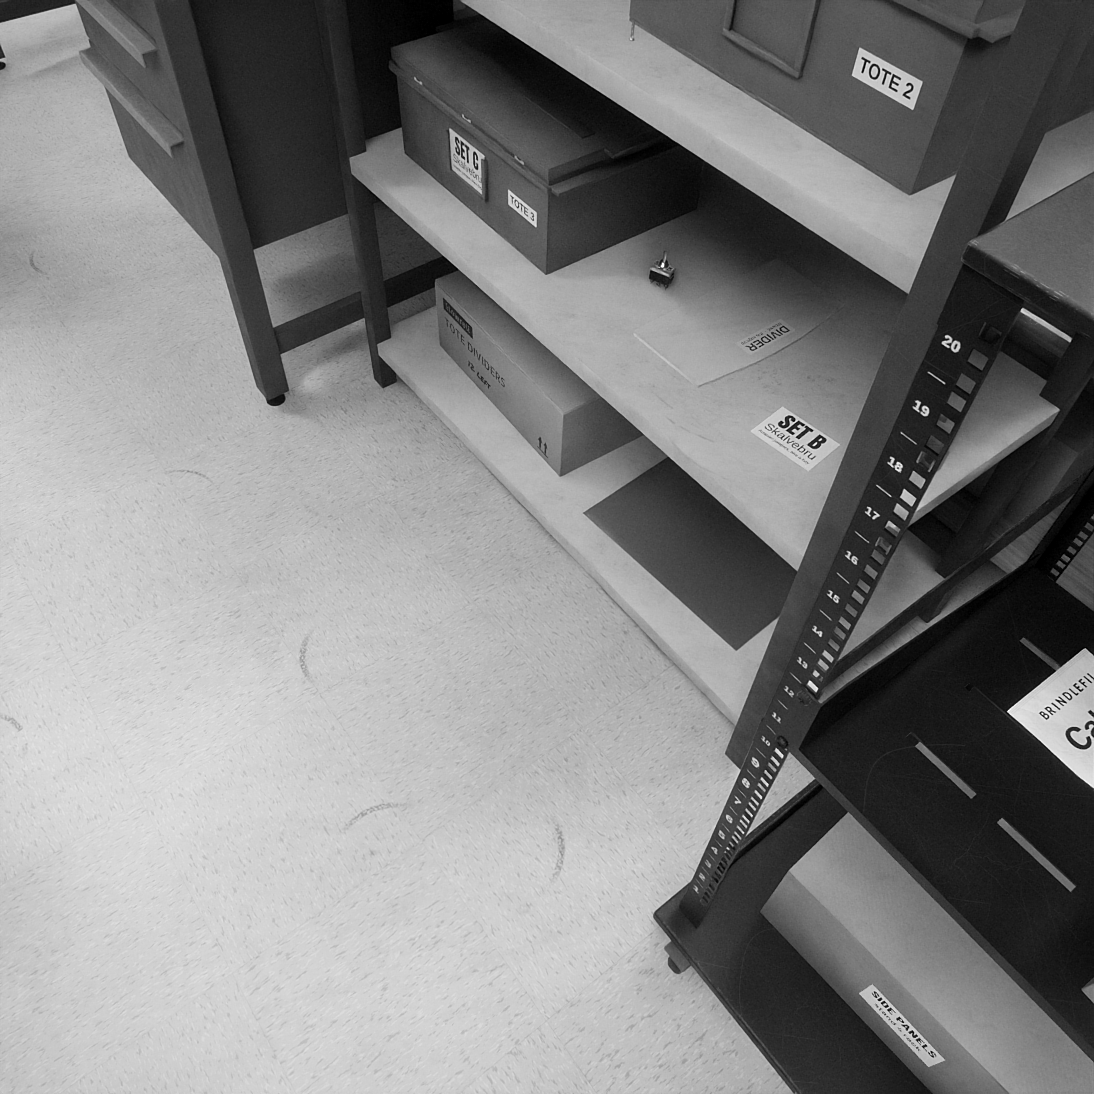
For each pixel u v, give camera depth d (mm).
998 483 1396
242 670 1578
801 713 750
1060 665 851
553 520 1635
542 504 1656
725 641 1494
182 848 1395
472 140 1394
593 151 1291
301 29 1522
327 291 2184
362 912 1346
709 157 914
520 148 1293
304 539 1747
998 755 796
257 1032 1250
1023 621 879
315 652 1602
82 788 1446
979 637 867
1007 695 831
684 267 1423
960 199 720
